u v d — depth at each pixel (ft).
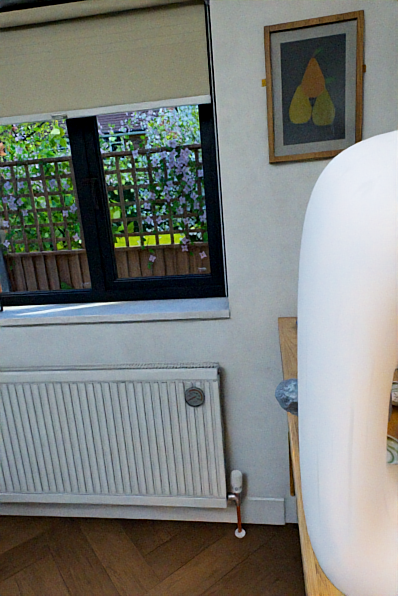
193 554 5.369
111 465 5.505
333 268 0.564
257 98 4.451
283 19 4.238
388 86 4.256
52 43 4.870
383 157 0.536
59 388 5.317
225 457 5.492
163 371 5.049
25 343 5.614
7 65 4.999
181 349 5.316
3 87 5.066
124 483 5.577
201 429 5.178
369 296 0.544
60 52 4.878
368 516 0.695
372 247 0.526
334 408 0.629
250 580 4.958
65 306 5.857
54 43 4.867
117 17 4.711
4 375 5.379
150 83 4.818
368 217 0.525
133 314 5.199
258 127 4.521
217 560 5.255
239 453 5.580
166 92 4.817
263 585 4.885
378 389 0.607
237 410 5.423
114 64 4.822
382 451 0.677
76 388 5.283
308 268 0.619
